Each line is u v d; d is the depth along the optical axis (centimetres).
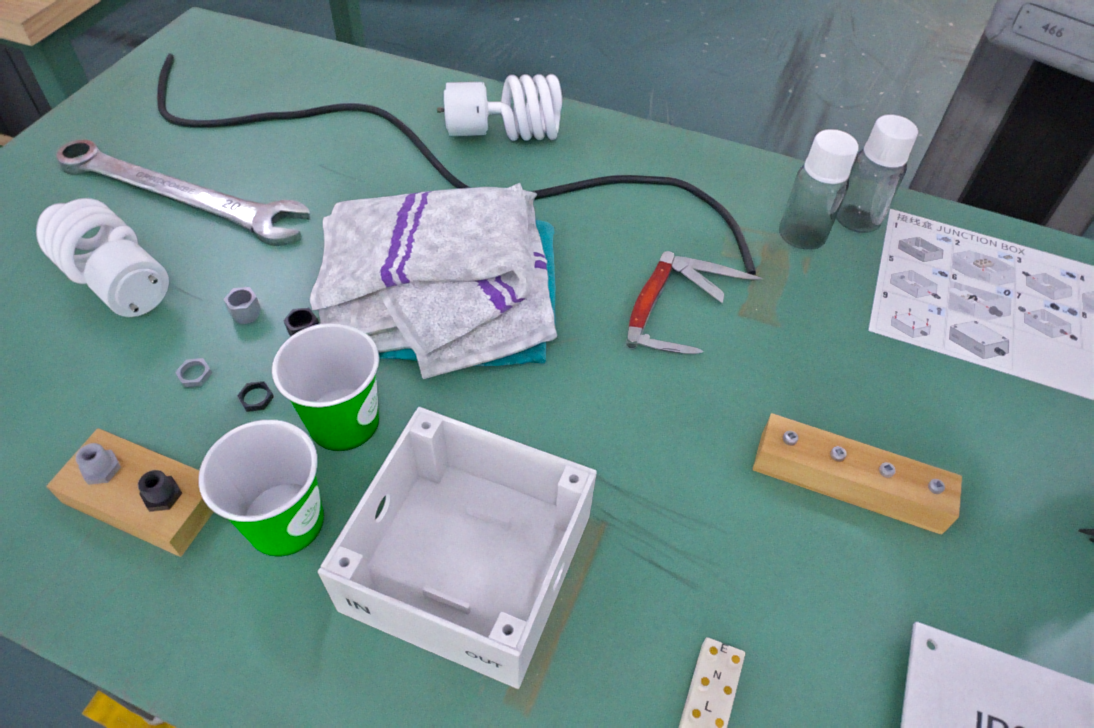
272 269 59.3
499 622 37.7
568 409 52.2
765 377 54.5
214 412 51.1
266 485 47.0
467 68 217.1
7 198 63.4
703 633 43.2
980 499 49.0
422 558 45.1
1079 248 64.1
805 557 46.2
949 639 41.7
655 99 210.8
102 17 93.9
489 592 44.0
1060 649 43.1
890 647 43.0
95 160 65.3
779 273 60.9
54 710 110.7
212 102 72.4
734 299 59.0
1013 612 44.4
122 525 44.7
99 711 110.9
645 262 61.1
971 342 57.1
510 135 67.6
